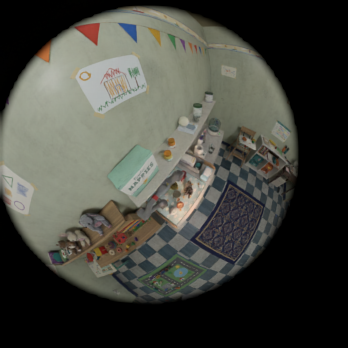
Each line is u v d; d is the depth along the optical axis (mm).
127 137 442
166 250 975
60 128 200
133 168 376
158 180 527
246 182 1126
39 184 171
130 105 365
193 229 1107
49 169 205
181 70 452
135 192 456
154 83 382
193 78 607
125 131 417
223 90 1016
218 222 987
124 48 176
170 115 616
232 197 1137
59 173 246
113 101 301
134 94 347
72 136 247
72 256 222
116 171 394
